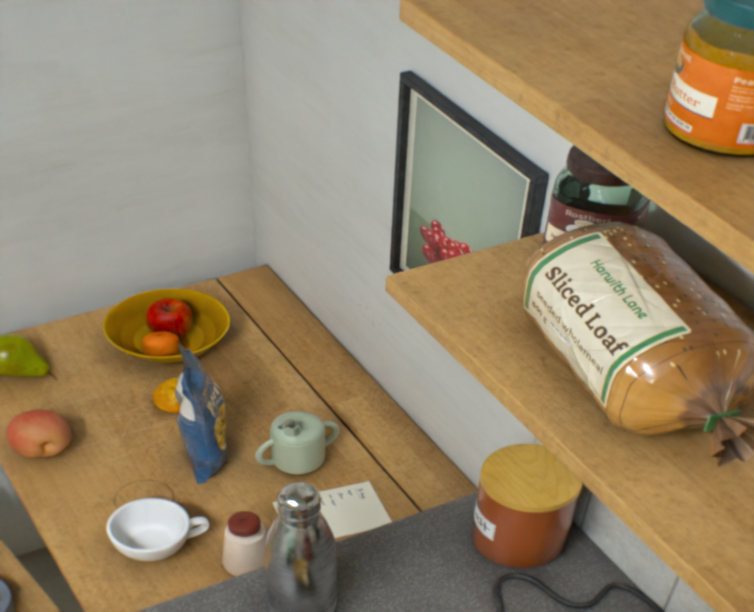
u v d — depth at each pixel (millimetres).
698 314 939
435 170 1496
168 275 2151
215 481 1788
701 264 1148
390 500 1767
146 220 2038
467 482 1796
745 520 924
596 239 1008
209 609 1442
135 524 1704
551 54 850
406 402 1889
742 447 928
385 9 1457
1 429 1858
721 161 753
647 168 747
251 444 1844
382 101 1557
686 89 738
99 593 1636
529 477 1422
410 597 1461
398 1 1424
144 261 2103
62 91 1791
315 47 1658
